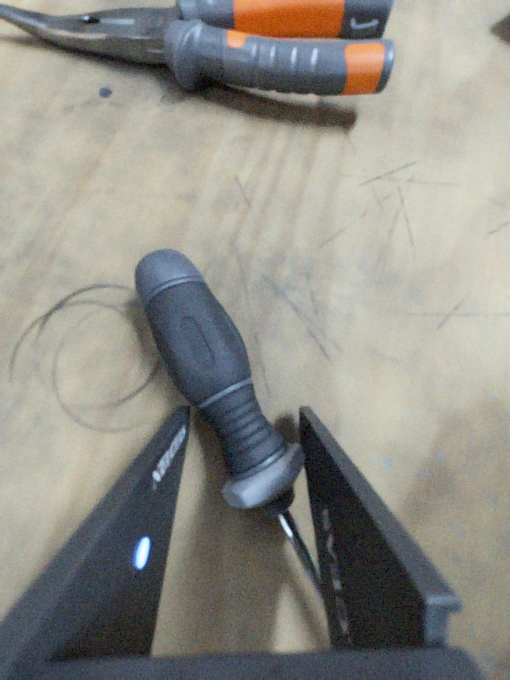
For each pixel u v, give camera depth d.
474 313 0.125
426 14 0.174
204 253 0.127
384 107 0.154
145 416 0.109
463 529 0.104
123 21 0.143
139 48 0.143
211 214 0.132
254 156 0.142
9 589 0.094
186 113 0.147
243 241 0.130
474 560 0.101
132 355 0.114
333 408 0.113
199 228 0.130
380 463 0.108
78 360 0.113
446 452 0.110
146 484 0.057
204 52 0.133
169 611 0.094
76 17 0.145
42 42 0.155
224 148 0.142
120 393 0.111
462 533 0.103
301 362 0.117
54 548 0.097
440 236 0.135
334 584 0.060
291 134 0.146
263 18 0.142
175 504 0.082
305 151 0.144
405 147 0.147
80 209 0.130
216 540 0.099
